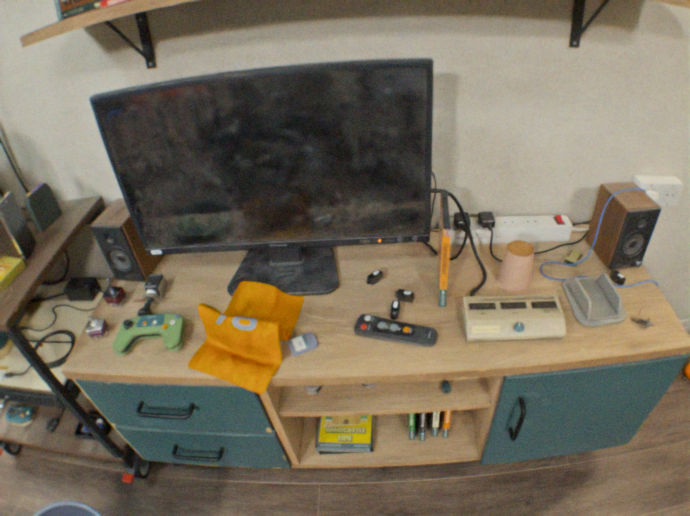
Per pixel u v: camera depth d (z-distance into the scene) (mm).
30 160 902
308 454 1026
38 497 949
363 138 772
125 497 1005
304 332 831
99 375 739
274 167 798
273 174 807
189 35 775
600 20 794
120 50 772
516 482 1077
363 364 771
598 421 916
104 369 745
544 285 922
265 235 895
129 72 806
